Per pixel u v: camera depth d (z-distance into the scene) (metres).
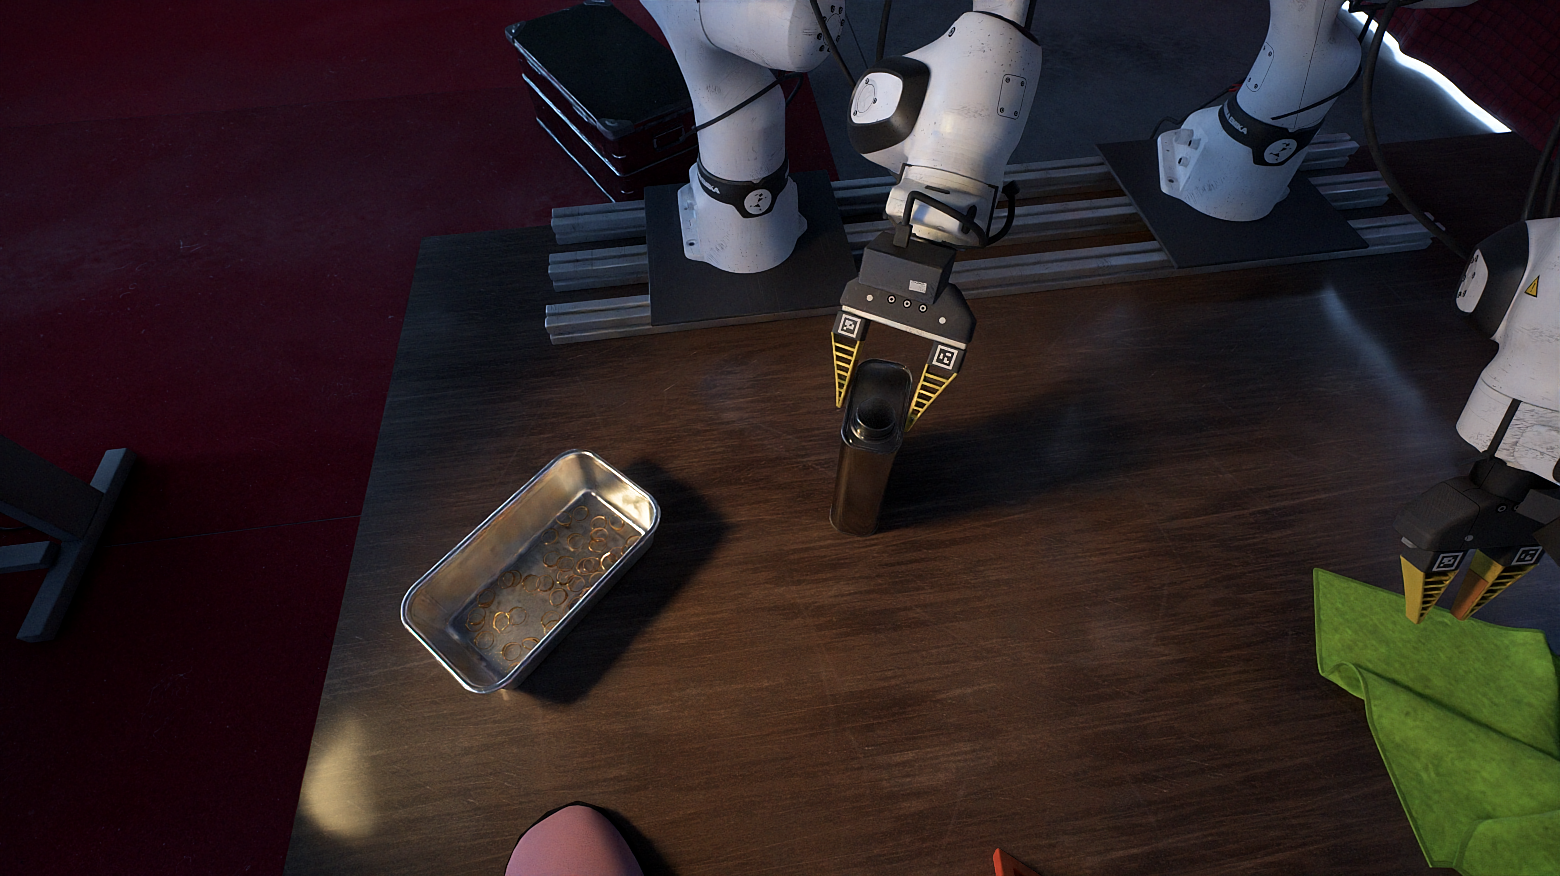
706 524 0.789
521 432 0.863
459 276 1.020
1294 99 0.871
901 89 0.590
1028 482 0.817
